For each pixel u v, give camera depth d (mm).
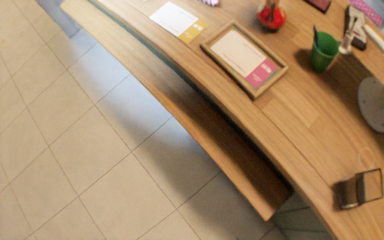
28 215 1773
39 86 2122
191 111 814
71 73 2029
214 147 752
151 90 890
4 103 2234
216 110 780
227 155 729
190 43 663
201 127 786
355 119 432
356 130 425
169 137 1574
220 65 608
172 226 1401
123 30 1024
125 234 1484
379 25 1037
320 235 565
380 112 391
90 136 1782
